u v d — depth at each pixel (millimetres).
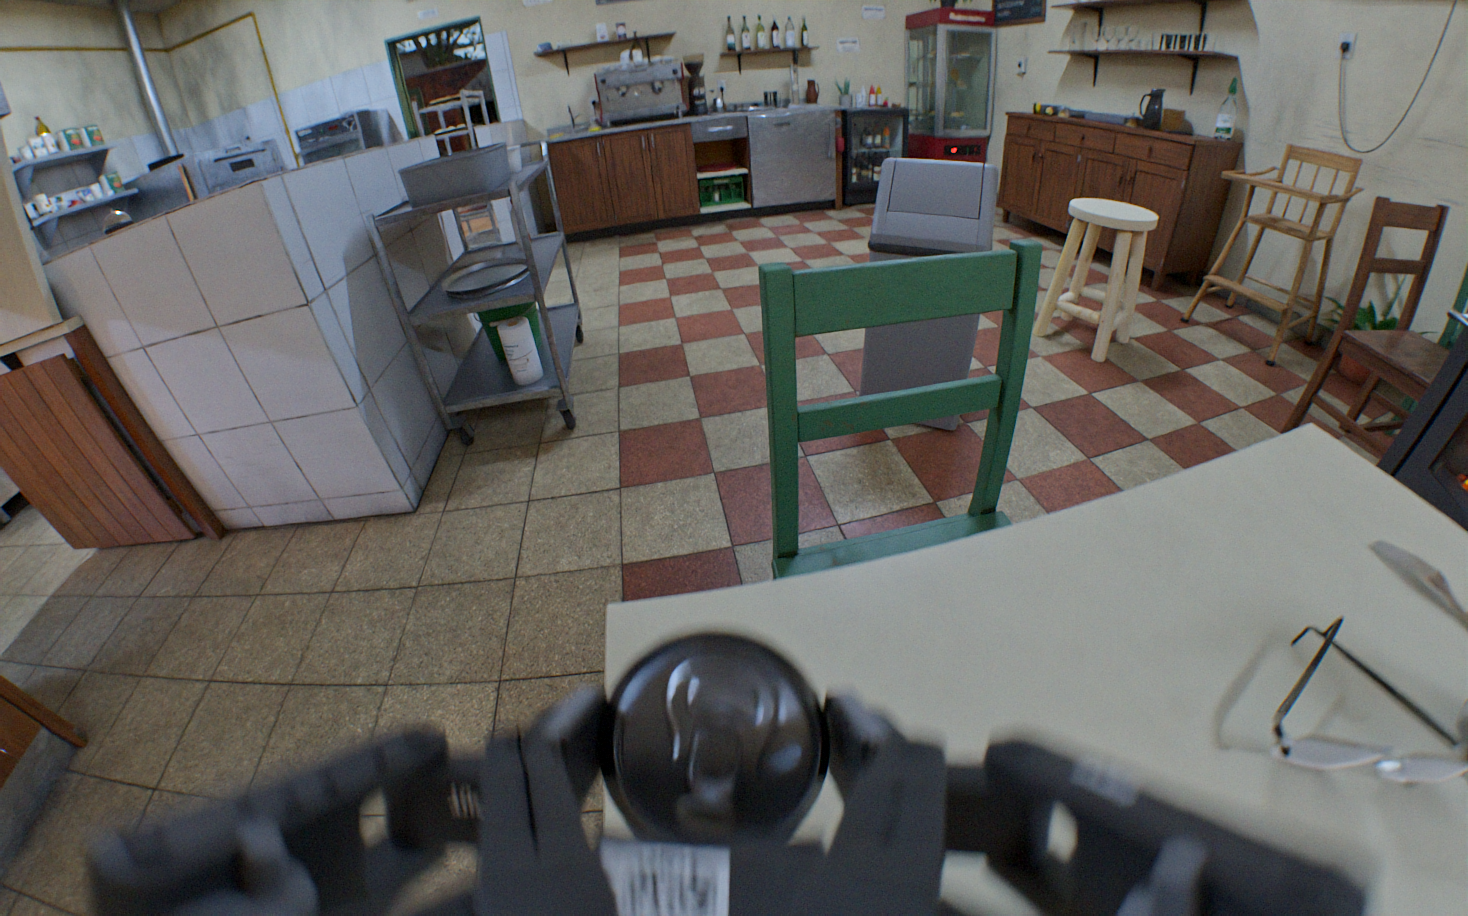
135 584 1223
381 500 1458
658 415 1834
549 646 1066
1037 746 65
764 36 3782
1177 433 1344
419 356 1528
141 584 1224
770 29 3862
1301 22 1336
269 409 1238
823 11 3811
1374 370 879
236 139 3603
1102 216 1562
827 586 337
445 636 1097
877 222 1362
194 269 1002
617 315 2672
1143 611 264
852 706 100
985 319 2193
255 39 3221
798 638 305
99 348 1046
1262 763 163
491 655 1050
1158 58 2169
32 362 1016
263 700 920
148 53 2859
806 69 4070
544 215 4485
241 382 1182
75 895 463
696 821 85
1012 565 322
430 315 1467
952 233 1254
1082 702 228
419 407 1663
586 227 4019
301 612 1156
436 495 1563
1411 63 954
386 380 1462
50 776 635
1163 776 179
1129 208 1635
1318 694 177
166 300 1024
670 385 2003
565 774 58
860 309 572
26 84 1868
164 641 1042
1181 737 192
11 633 987
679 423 1778
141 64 2641
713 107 4106
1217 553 282
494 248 2127
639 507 1441
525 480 1593
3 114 1427
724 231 3890
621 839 52
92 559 1318
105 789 663
